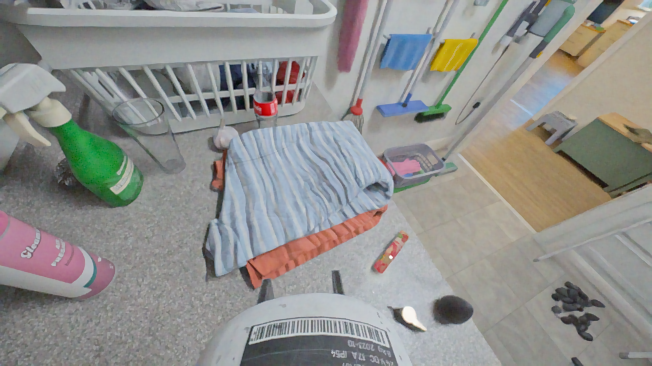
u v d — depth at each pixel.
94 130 0.477
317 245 0.356
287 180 0.435
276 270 0.350
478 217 1.642
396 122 1.472
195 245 0.368
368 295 0.362
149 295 0.317
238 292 0.336
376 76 1.094
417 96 1.343
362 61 0.994
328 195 0.382
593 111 2.237
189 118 0.483
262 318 0.070
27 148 0.366
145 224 0.375
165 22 0.320
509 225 1.642
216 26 0.359
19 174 0.342
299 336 0.061
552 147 2.378
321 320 0.066
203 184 0.439
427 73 1.220
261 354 0.058
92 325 0.288
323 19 0.410
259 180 0.428
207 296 0.327
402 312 0.337
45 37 0.292
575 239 1.400
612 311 1.309
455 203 1.689
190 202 0.412
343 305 0.074
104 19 0.292
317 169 0.436
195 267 0.348
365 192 0.407
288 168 0.449
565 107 2.414
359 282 0.373
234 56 0.407
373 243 0.419
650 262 1.149
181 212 0.398
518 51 1.386
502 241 1.546
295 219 0.363
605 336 1.263
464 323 0.359
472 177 1.895
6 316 0.281
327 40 0.857
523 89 3.191
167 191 0.418
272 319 0.068
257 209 0.384
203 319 0.310
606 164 2.011
